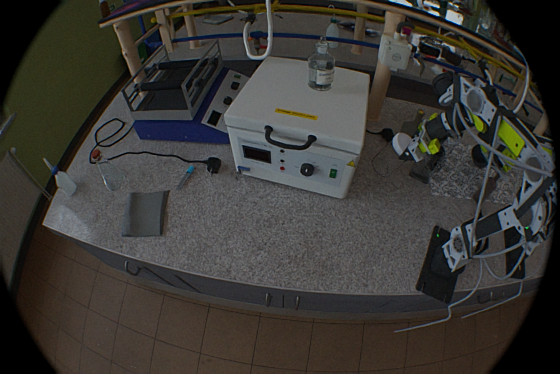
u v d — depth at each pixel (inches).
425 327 47.80
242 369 45.98
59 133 75.48
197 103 31.23
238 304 47.33
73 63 72.70
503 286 21.28
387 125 35.31
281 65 28.12
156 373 44.02
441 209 27.32
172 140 34.08
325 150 22.91
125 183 31.10
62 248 61.31
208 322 52.19
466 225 17.93
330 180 26.07
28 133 57.61
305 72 27.13
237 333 50.83
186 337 49.93
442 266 21.07
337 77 26.55
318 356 47.19
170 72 37.85
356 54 47.82
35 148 62.84
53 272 56.37
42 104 61.91
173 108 31.77
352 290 23.10
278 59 29.00
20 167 52.89
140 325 50.75
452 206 27.43
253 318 52.79
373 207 28.01
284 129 22.50
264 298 35.83
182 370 45.16
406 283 22.92
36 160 64.27
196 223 27.69
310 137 21.98
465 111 16.10
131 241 26.50
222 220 27.82
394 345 46.60
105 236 26.80
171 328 50.96
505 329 40.90
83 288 54.76
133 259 25.96
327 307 37.05
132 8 24.22
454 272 20.49
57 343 43.31
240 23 59.58
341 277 23.92
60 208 29.17
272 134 23.89
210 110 32.78
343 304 33.65
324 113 23.06
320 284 23.66
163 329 50.68
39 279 54.23
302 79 26.30
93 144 36.07
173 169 31.97
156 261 25.23
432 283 22.14
